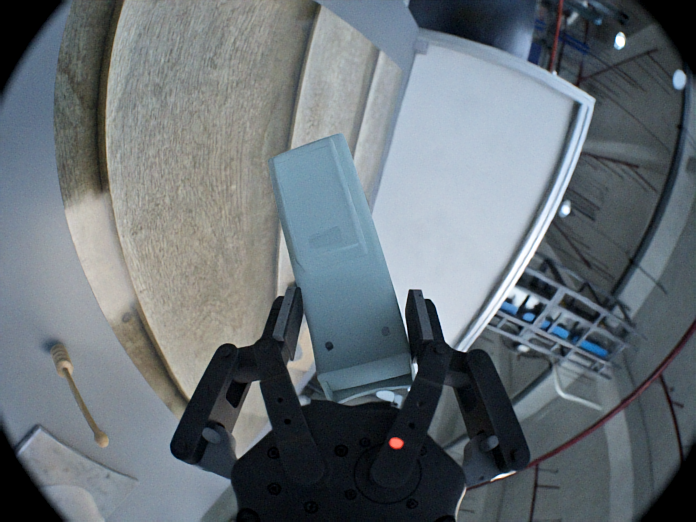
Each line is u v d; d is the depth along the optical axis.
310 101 0.331
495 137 0.653
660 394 1.005
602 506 0.784
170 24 0.104
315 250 0.138
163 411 0.275
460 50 0.552
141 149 0.150
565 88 0.445
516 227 0.745
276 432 0.071
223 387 0.088
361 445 0.073
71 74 0.057
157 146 0.164
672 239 1.415
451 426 6.774
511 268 0.779
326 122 0.399
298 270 0.151
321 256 0.138
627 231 2.689
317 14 0.232
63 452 0.082
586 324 1.705
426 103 0.696
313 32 0.250
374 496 0.057
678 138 0.812
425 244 0.922
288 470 0.058
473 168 0.732
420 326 0.117
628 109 2.506
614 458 0.983
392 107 0.654
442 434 6.506
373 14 0.334
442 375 0.094
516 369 5.209
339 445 0.073
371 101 0.515
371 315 0.142
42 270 0.091
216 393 0.085
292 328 0.125
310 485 0.057
